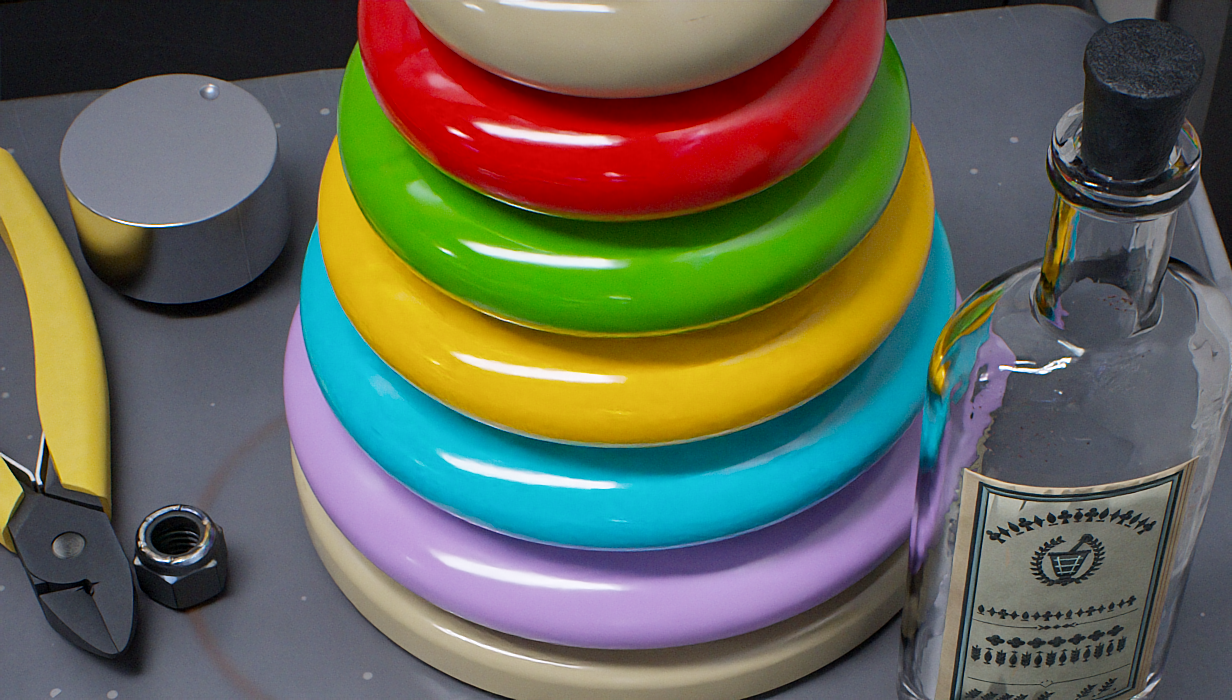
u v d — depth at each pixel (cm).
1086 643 42.1
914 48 54.7
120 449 48.9
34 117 54.1
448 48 38.9
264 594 46.9
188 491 48.3
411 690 45.7
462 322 41.2
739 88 38.3
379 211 40.5
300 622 46.6
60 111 54.2
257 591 47.0
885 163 40.7
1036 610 41.2
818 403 42.7
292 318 50.6
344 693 45.7
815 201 39.9
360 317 42.0
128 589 45.9
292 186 52.7
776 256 39.6
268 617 46.7
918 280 42.5
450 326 41.2
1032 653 42.1
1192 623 46.3
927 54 54.6
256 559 47.4
